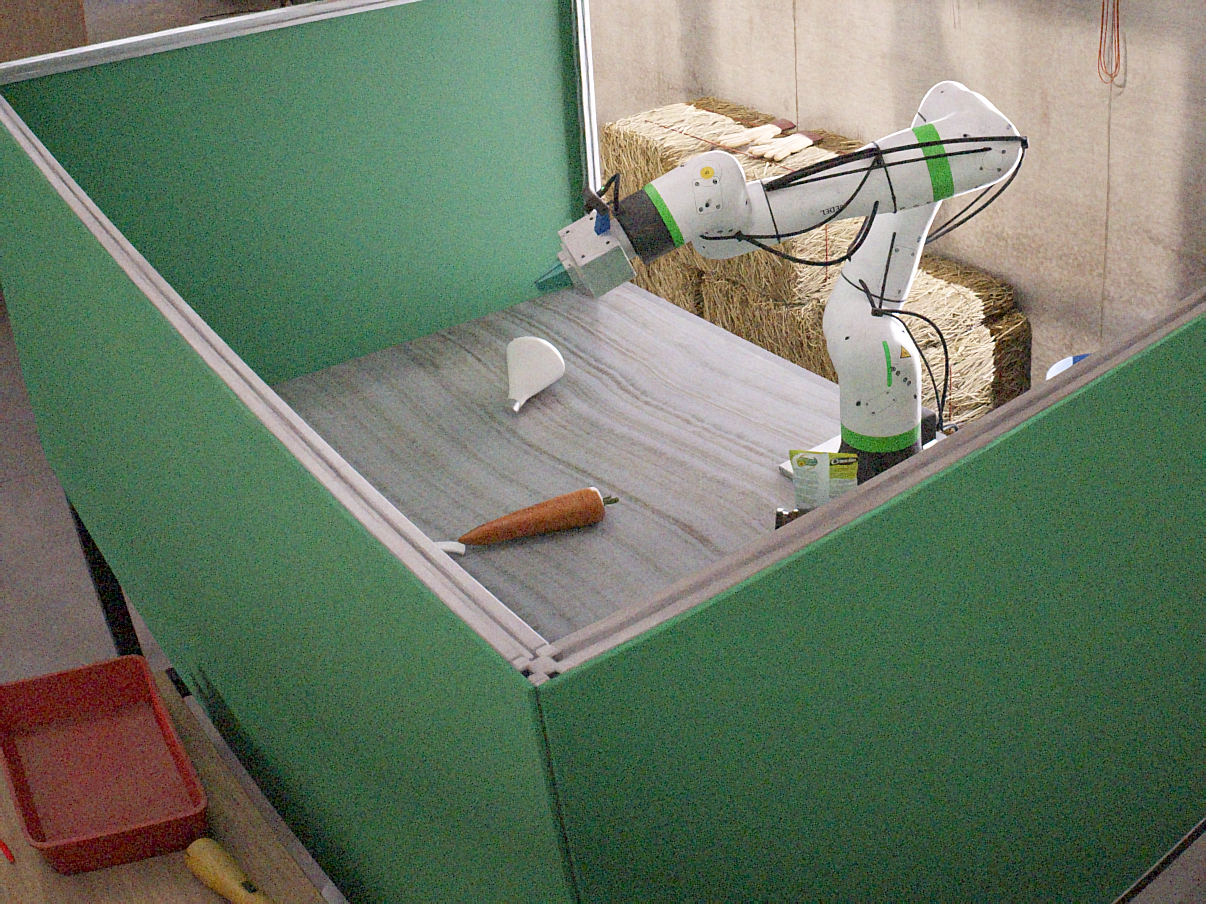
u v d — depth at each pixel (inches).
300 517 39.45
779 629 34.84
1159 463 47.77
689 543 83.02
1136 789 52.19
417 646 34.25
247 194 98.22
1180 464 48.94
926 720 40.34
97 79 88.80
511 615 32.18
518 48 113.72
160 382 50.20
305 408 98.20
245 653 51.04
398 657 35.71
